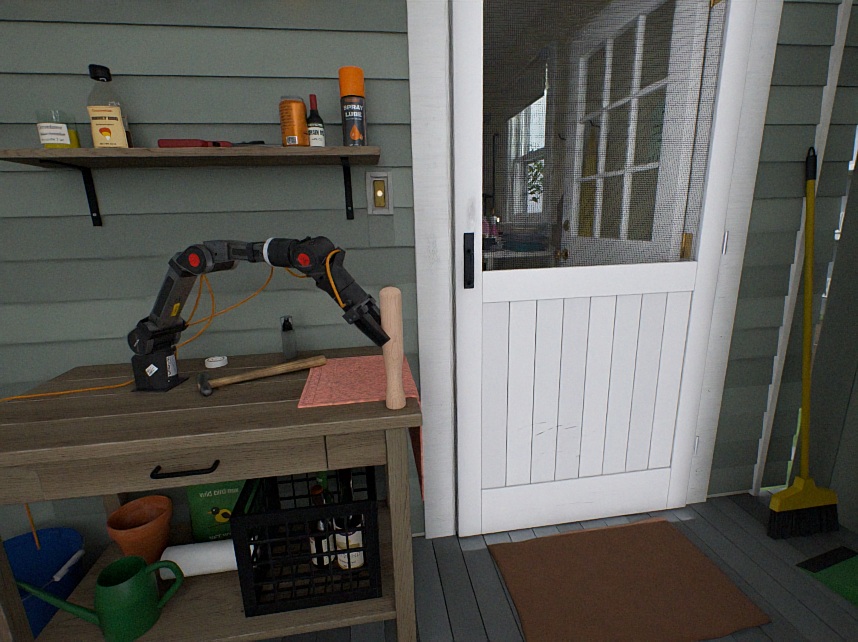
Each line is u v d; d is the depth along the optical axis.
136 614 0.950
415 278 1.305
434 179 1.238
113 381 1.076
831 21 1.310
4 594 0.850
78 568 1.174
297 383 1.025
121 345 1.231
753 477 1.706
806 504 1.472
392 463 0.893
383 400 0.913
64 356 1.214
